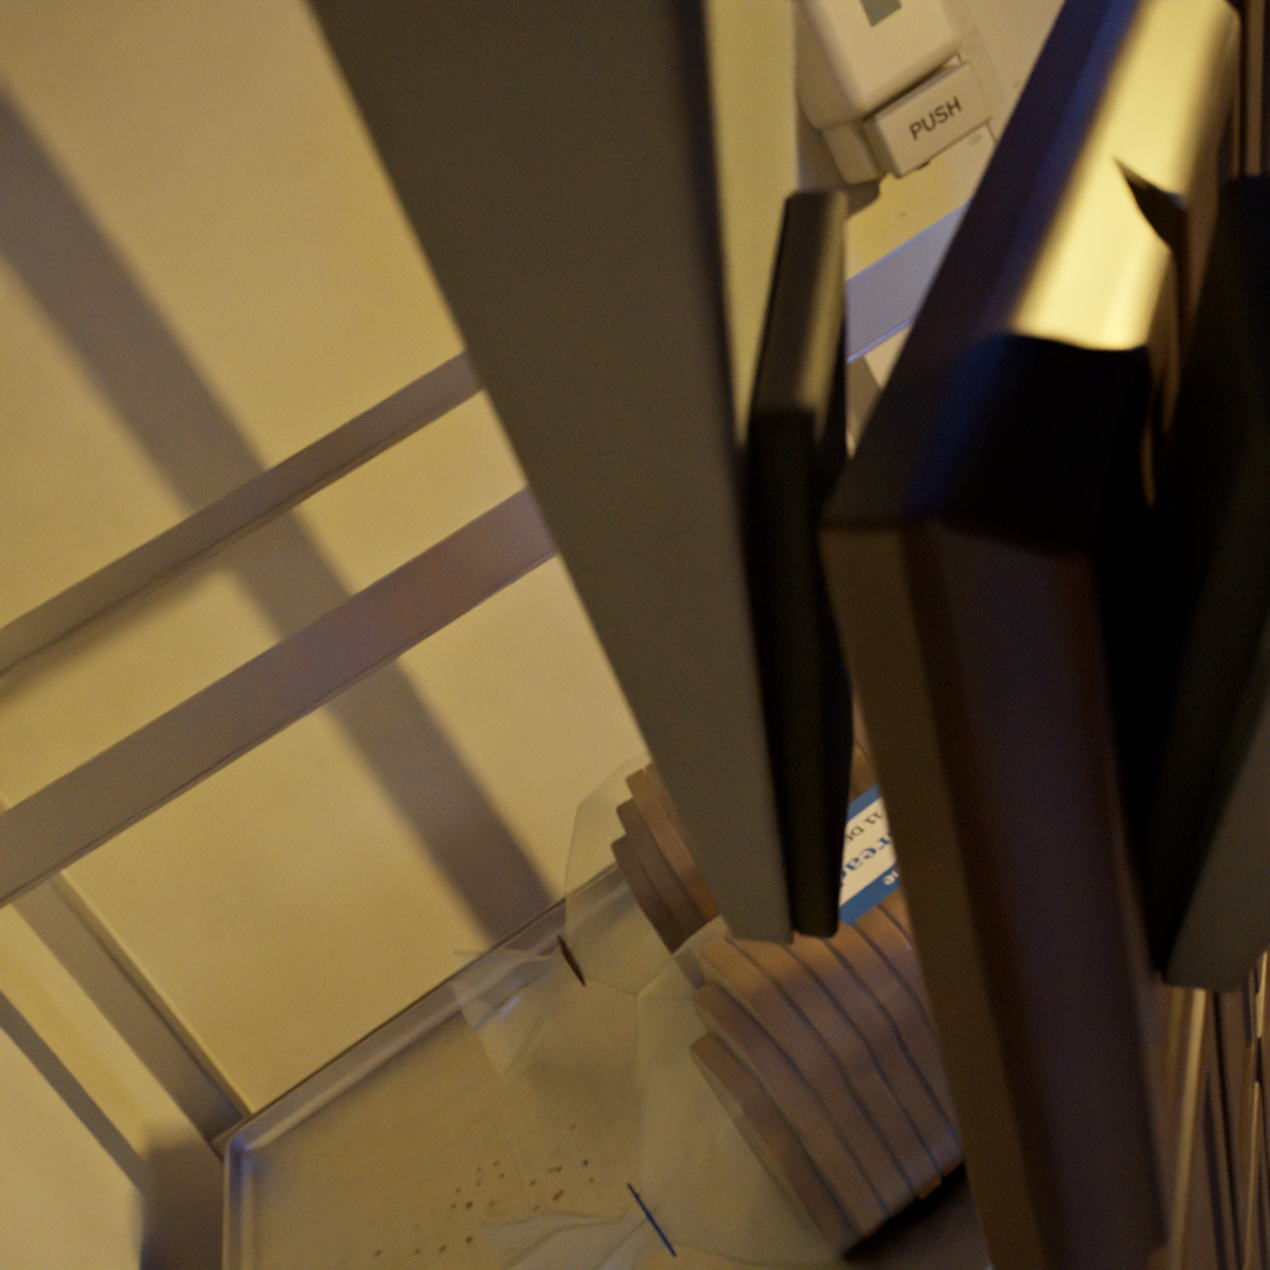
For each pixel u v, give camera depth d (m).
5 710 1.130
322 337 1.138
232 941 1.212
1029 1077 0.054
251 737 0.418
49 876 0.411
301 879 1.217
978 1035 0.053
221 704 0.414
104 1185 0.892
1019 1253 0.061
